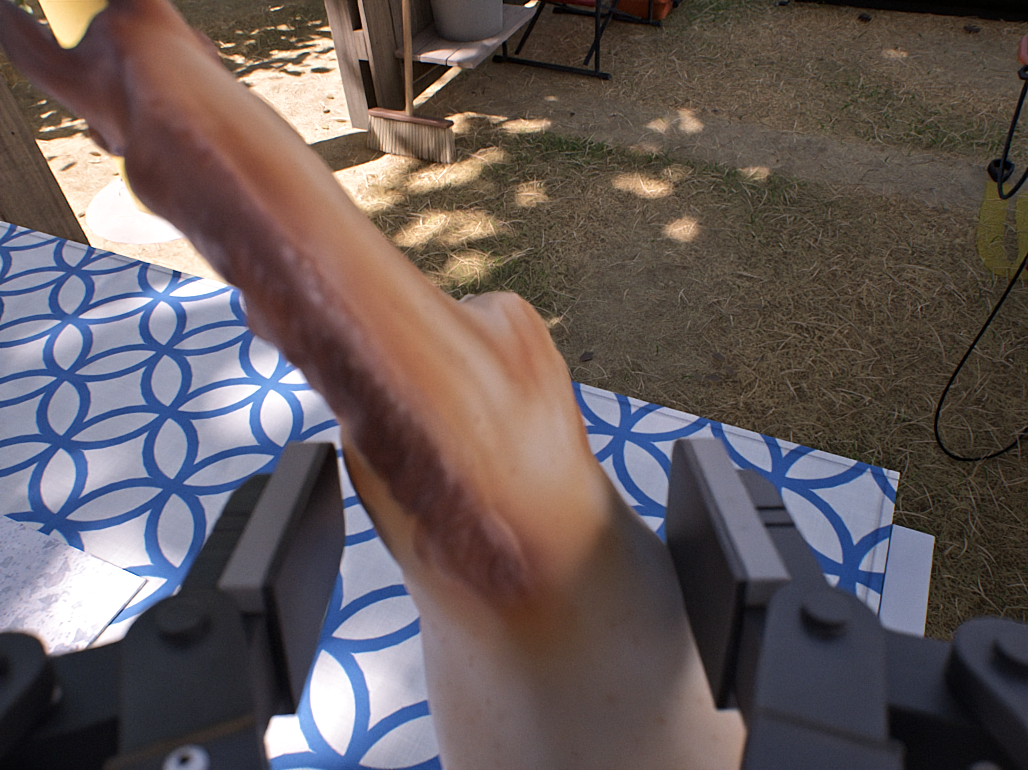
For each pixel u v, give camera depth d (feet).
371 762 1.604
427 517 0.330
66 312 2.726
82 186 8.631
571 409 0.401
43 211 5.504
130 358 2.536
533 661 0.357
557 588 0.358
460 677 0.387
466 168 8.464
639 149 8.585
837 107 9.014
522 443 0.353
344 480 2.132
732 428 2.192
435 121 8.314
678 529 0.409
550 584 0.356
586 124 9.063
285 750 1.630
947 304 6.496
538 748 0.357
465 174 8.375
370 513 0.383
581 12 11.328
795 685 0.256
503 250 7.362
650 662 0.366
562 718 0.355
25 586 1.934
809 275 6.853
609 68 10.076
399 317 0.313
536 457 0.357
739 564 0.316
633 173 8.221
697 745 0.358
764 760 0.212
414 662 1.752
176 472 2.183
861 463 2.082
